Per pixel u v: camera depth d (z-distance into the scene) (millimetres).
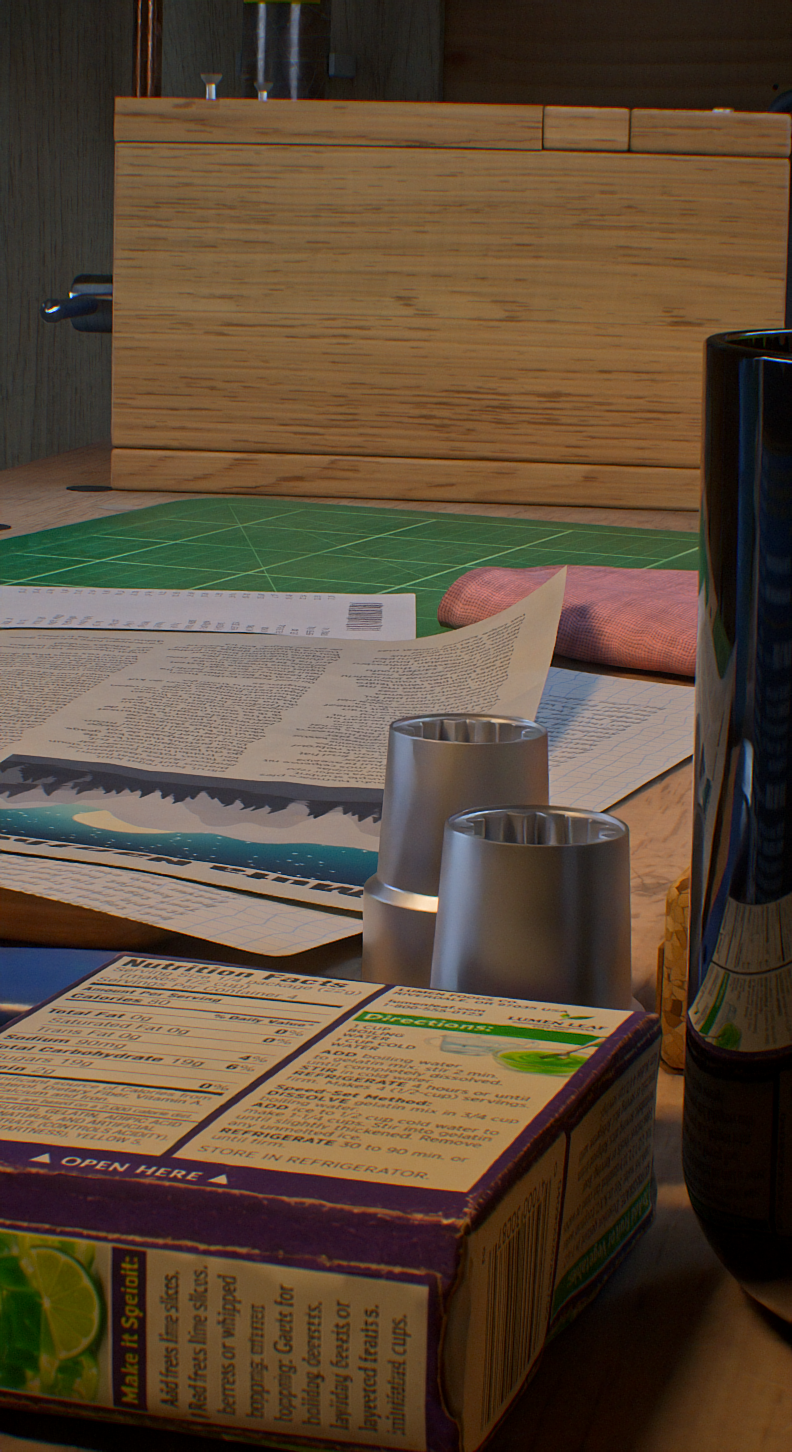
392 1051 335
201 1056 332
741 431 304
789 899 305
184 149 1083
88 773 600
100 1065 328
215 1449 298
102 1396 293
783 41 2110
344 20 2158
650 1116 355
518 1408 310
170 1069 326
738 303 1069
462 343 1084
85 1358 293
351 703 687
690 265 1068
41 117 2223
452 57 2167
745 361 302
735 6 2113
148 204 1088
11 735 631
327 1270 283
